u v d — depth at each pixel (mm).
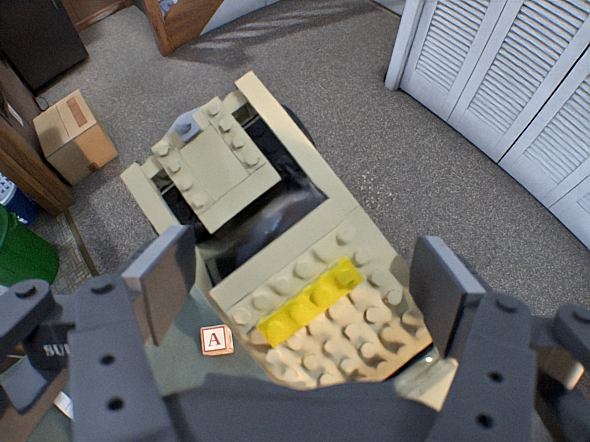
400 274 114
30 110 1561
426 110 1760
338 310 96
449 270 84
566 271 1325
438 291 88
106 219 1430
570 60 988
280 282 96
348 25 2130
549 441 994
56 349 62
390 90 1826
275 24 2125
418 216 1455
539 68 1118
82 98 1458
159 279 83
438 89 1605
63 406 359
